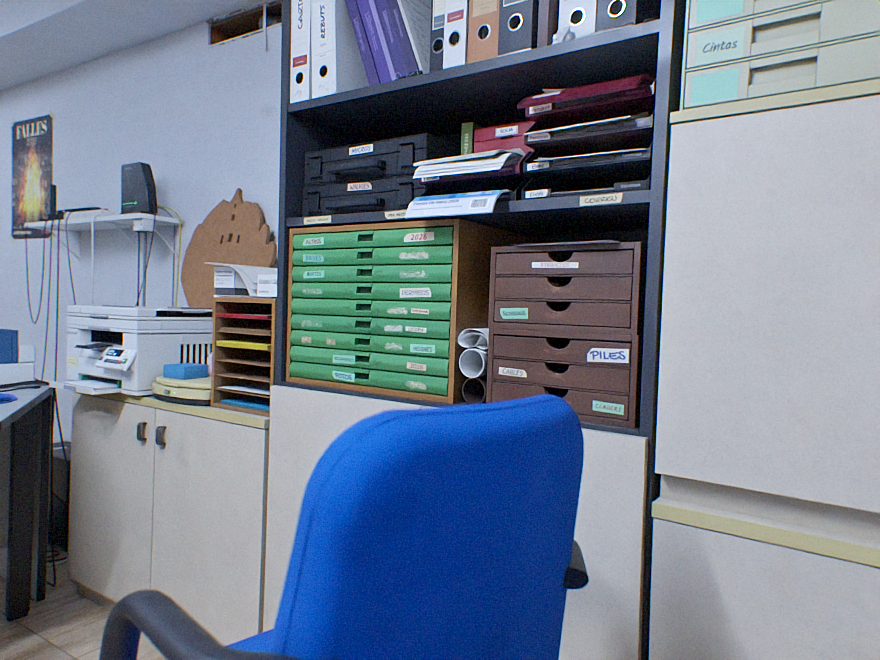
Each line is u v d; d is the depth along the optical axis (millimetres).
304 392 1578
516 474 733
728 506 1064
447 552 689
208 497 1797
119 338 2242
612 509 1136
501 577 757
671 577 1081
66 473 2621
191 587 1842
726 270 1027
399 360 1443
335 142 1778
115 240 2818
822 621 960
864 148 925
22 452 2072
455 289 1357
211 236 2353
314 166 1642
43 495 2187
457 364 1371
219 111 2402
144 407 1973
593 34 1179
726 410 1029
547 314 1242
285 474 1619
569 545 883
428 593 686
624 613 1127
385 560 647
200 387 1837
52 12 2456
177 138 2553
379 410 1441
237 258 2243
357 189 1567
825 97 949
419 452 643
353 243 1521
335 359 1552
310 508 636
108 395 2083
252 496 1691
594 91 1122
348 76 1584
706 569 1049
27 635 1998
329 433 1530
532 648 849
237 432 1724
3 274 3427
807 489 968
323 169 1637
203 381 1893
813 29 977
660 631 1092
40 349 3211
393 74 1481
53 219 2726
